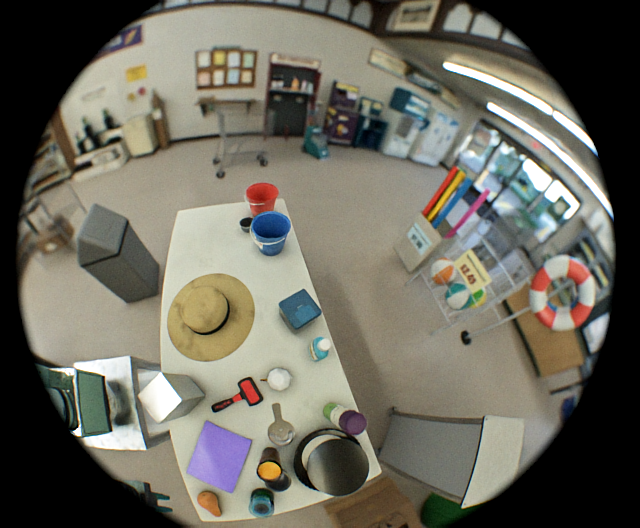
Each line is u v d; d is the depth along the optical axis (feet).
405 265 6.666
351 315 5.168
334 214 7.721
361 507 1.692
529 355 5.052
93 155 6.048
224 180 7.857
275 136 12.438
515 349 5.240
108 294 3.674
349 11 5.581
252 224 2.576
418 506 1.820
